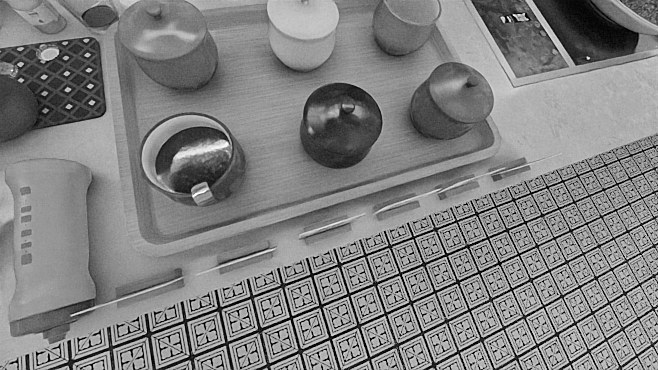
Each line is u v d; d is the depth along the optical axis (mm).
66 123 347
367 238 1275
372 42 476
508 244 1391
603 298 1388
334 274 1199
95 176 334
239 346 1054
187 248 302
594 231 1509
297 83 422
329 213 370
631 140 518
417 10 459
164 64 310
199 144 313
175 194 259
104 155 344
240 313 1090
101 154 343
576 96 529
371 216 379
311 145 322
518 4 590
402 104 444
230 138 287
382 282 1224
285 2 341
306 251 349
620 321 1363
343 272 1208
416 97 387
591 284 1401
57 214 266
